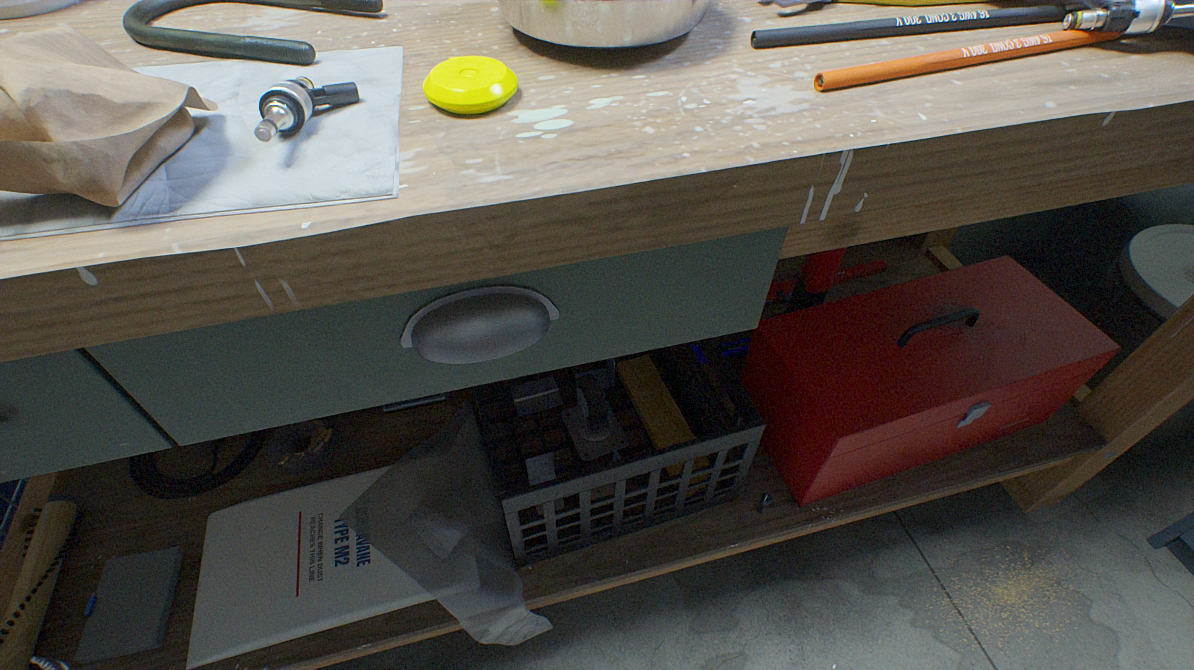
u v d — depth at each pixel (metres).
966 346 0.828
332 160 0.276
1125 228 1.363
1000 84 0.335
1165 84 0.336
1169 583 1.043
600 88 0.330
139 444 0.389
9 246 0.239
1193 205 1.228
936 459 0.919
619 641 0.978
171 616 0.766
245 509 0.836
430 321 0.365
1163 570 1.058
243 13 0.399
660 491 0.876
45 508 0.819
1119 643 0.979
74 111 0.233
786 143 0.293
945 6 0.412
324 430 0.912
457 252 0.276
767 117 0.309
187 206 0.252
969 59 0.344
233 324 0.339
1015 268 0.936
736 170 0.283
